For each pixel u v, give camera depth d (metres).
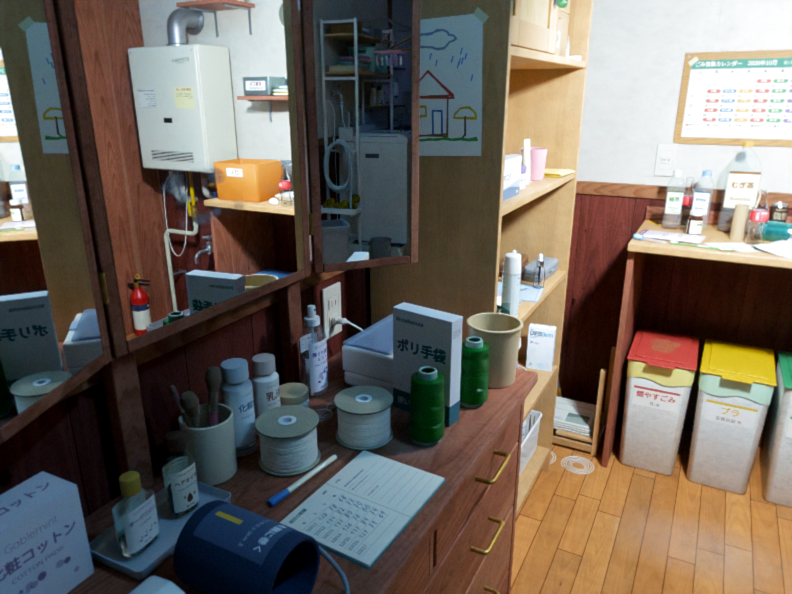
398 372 1.110
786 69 1.998
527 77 1.860
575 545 1.860
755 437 2.005
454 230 1.324
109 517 0.845
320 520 0.829
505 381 1.207
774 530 1.920
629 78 2.233
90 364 0.739
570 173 1.798
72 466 0.832
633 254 1.984
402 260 1.225
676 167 2.242
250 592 0.636
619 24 2.198
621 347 2.090
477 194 1.275
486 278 1.320
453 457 0.981
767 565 1.778
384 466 0.949
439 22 1.209
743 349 2.171
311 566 0.710
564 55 1.749
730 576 1.738
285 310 1.155
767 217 1.889
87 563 0.736
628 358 2.120
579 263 2.508
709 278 2.288
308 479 0.920
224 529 0.680
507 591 1.448
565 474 2.208
